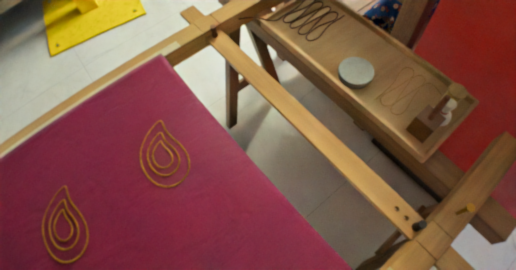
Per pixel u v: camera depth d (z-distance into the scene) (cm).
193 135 53.4
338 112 123.8
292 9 72.6
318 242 44.3
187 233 45.3
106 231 45.6
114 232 45.5
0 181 48.9
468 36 57.1
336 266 42.2
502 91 57.9
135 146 52.4
